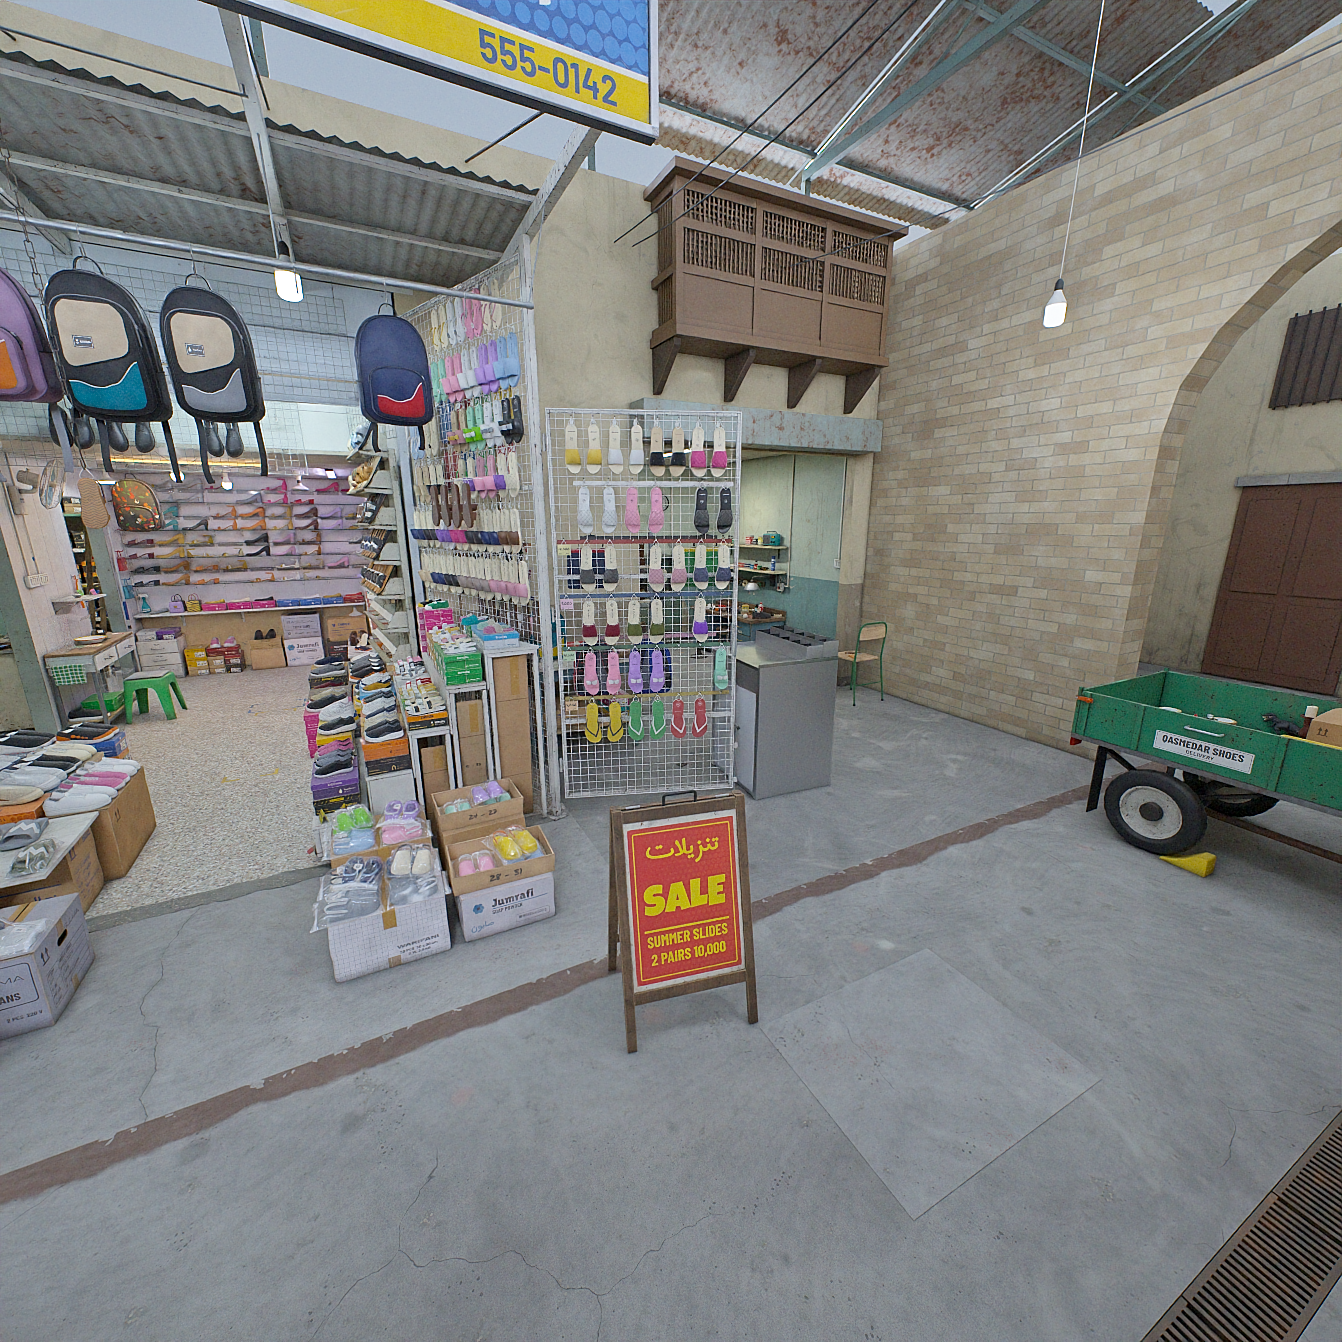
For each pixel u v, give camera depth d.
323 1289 1.476
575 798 4.017
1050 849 3.389
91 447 4.369
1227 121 3.568
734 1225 1.598
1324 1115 1.901
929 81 4.066
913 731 5.260
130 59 3.220
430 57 1.606
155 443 4.204
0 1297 1.476
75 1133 1.856
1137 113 4.714
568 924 2.770
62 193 2.906
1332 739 3.021
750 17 3.912
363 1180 1.712
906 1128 1.846
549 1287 1.474
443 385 3.613
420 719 3.264
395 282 2.506
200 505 7.148
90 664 4.997
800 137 4.911
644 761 4.626
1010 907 2.886
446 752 3.394
